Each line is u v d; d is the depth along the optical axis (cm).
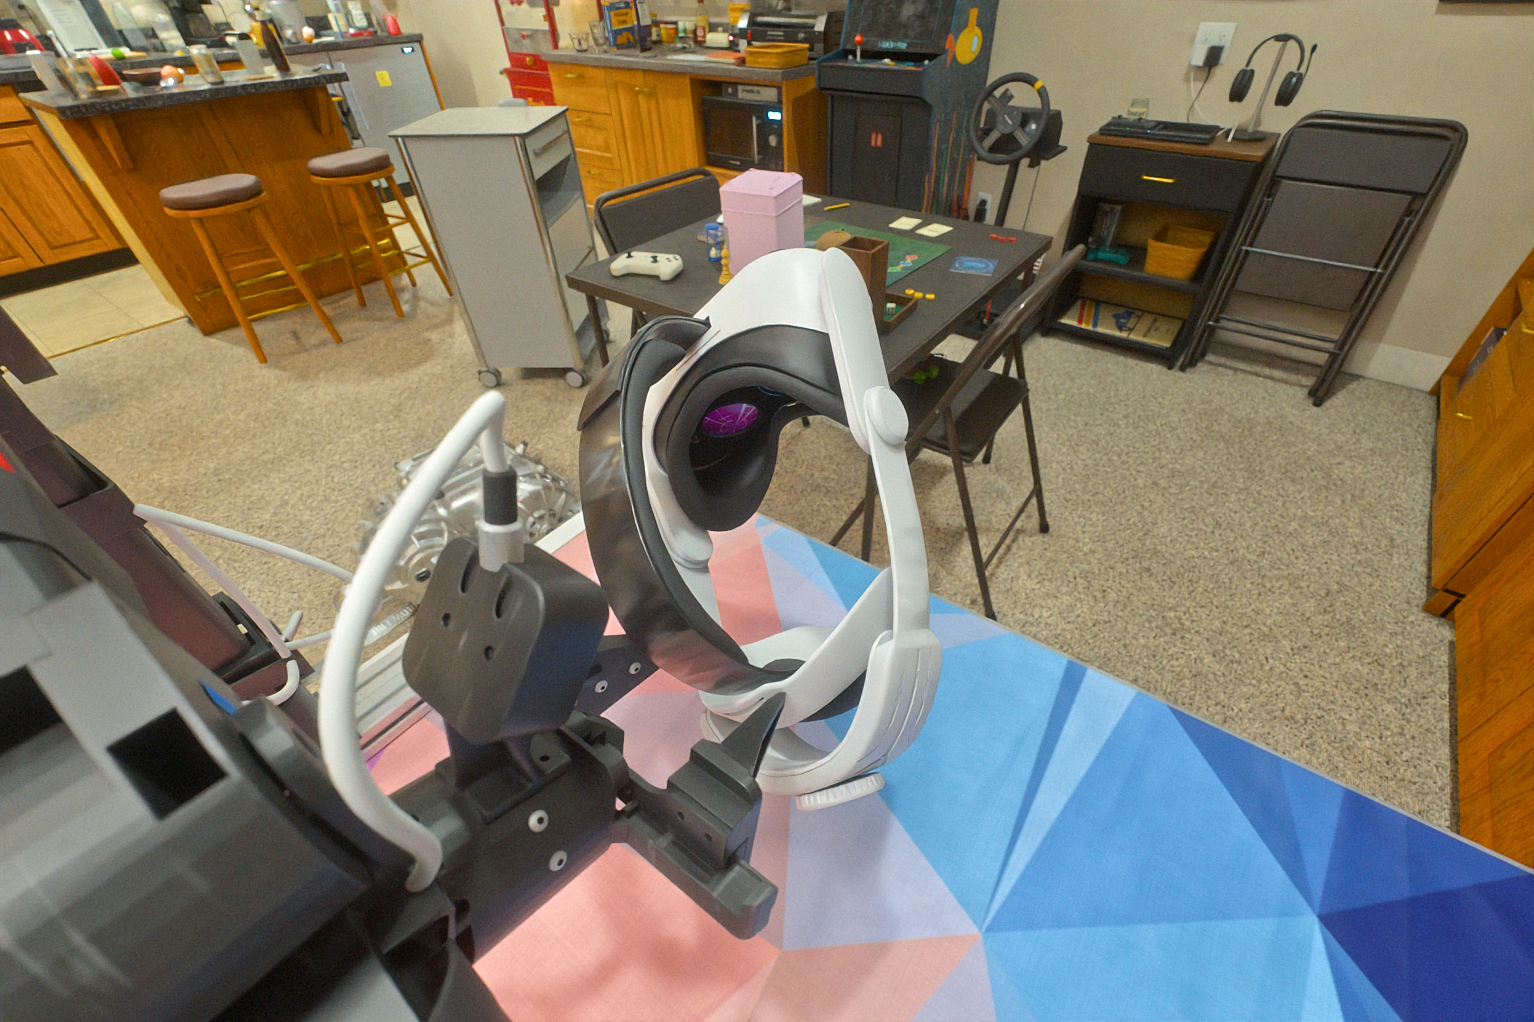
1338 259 219.6
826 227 170.2
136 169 256.8
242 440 228.1
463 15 437.5
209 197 233.4
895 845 46.3
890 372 112.4
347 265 297.9
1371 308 216.9
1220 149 207.4
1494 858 44.9
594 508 29.6
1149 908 43.0
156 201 264.7
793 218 138.7
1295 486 197.5
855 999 39.5
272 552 32.2
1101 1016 38.7
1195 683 145.5
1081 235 260.5
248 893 10.7
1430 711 139.1
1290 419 225.2
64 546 13.4
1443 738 134.4
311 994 13.3
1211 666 148.9
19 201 321.3
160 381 262.0
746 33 289.5
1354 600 162.9
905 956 41.2
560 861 19.9
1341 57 206.9
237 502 201.6
